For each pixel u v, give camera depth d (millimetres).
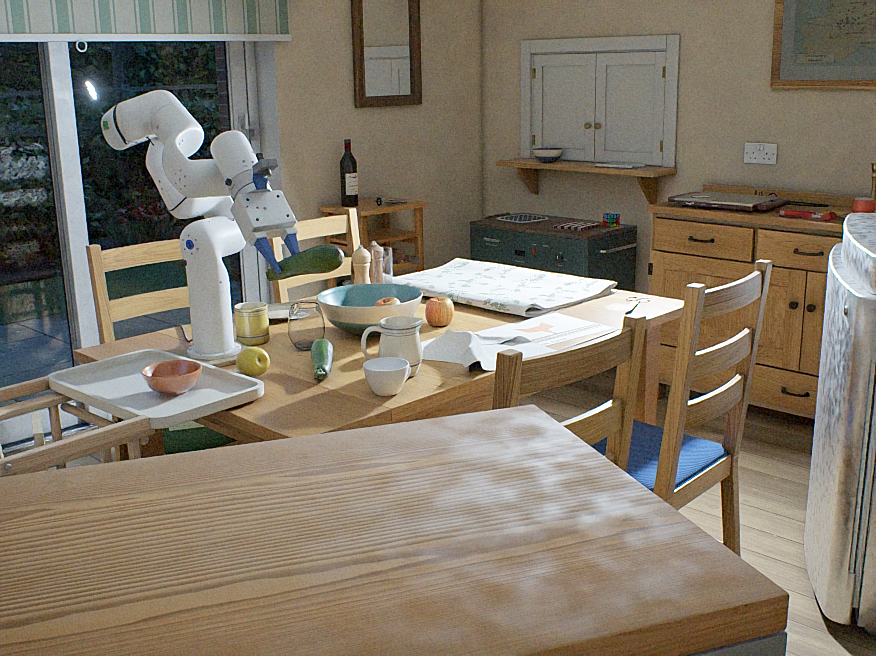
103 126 2111
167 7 3712
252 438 1917
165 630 746
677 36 4247
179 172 1885
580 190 4797
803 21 3848
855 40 3721
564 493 973
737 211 3780
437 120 4913
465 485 997
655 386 2757
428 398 1999
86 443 1719
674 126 4347
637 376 1874
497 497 967
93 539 895
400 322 2153
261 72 4235
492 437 1125
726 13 4081
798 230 3591
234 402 1929
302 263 1743
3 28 3290
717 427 3855
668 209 3930
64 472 1049
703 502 3198
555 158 4718
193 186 1876
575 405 4143
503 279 3026
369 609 771
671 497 2239
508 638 727
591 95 4642
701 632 756
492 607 770
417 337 2106
